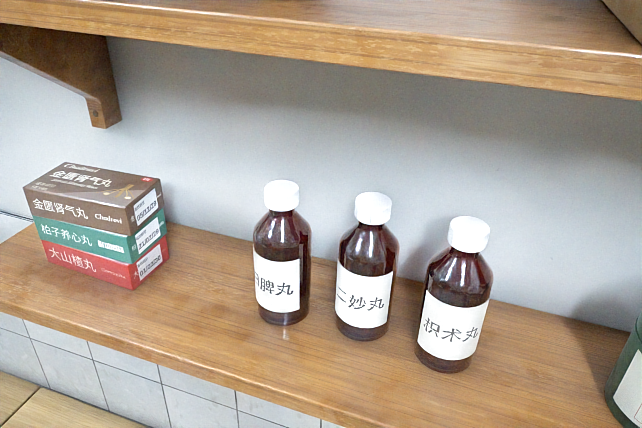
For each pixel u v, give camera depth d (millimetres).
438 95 472
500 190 498
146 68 573
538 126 455
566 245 503
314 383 460
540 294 541
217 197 633
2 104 685
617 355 496
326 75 501
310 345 499
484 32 260
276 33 284
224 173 610
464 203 519
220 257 617
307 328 518
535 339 512
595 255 498
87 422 991
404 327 522
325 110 521
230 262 609
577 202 478
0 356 1061
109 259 551
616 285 506
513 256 530
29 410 1011
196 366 479
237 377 465
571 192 475
